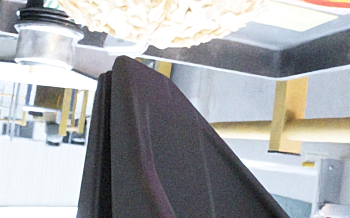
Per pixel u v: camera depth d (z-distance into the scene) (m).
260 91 2.066
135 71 0.093
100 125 0.090
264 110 1.848
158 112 0.089
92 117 0.093
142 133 0.081
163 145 0.084
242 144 2.003
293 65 0.854
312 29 0.751
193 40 0.432
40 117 6.859
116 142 0.082
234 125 1.269
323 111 1.460
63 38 0.635
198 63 0.868
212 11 0.382
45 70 0.653
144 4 0.382
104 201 0.081
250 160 1.918
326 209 1.175
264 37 0.848
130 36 0.439
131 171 0.074
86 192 0.083
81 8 0.426
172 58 0.857
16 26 0.648
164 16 0.393
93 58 1.374
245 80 2.058
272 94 1.803
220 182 0.089
